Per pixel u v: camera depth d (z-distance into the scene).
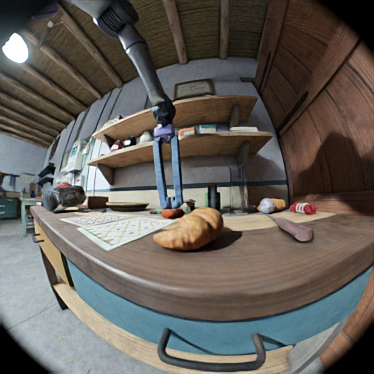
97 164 0.669
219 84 0.746
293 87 0.286
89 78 0.810
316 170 0.303
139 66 0.214
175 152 0.347
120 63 0.776
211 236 0.124
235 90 0.705
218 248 0.115
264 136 0.400
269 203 0.288
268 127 0.614
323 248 0.052
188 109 0.571
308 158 0.347
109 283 0.063
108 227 0.183
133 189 0.783
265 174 0.595
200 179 0.682
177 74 0.881
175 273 0.072
